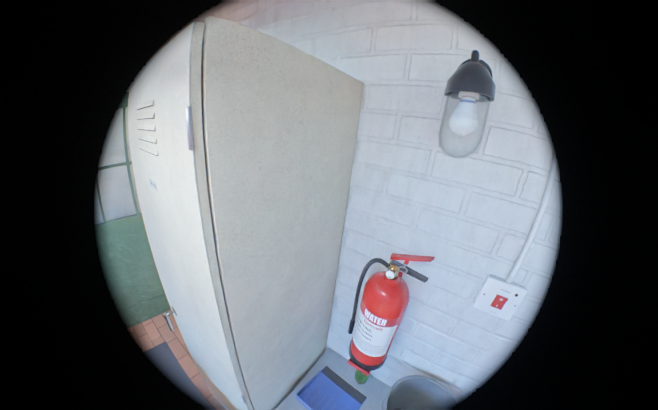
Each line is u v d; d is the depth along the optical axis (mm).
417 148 570
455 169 527
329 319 954
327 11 598
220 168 317
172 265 534
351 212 754
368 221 722
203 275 383
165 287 734
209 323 468
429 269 638
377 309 586
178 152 308
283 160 424
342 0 559
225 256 372
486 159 478
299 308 672
